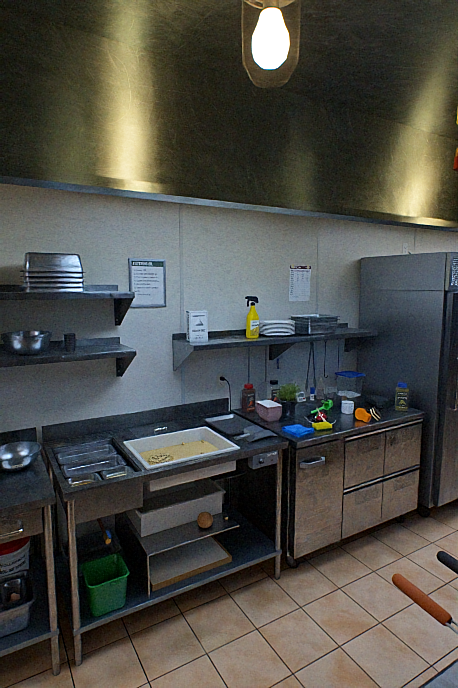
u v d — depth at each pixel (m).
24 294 2.082
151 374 2.820
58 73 0.867
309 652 2.120
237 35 0.895
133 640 2.191
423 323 3.175
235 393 3.178
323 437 2.603
